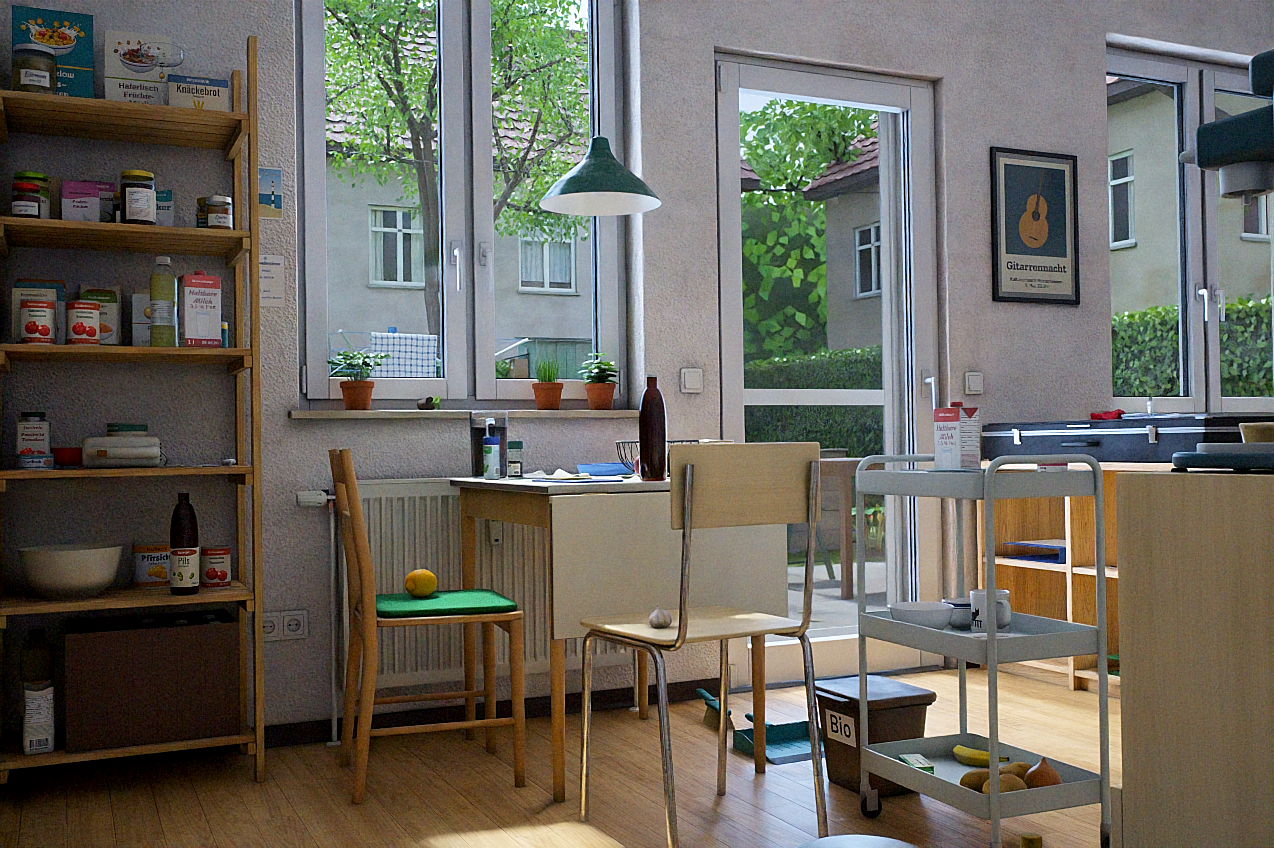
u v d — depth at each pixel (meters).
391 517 3.583
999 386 4.661
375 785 3.094
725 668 2.942
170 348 3.073
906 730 2.930
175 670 3.086
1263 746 1.247
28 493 3.269
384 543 3.567
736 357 4.232
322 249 3.712
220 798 3.000
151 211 3.105
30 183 3.005
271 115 3.552
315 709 3.571
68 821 2.833
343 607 3.515
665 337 4.071
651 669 4.026
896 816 2.774
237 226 3.445
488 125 3.941
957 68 4.606
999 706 3.901
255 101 3.166
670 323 4.080
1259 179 1.343
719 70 4.218
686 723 3.727
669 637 2.499
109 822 2.820
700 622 2.702
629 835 2.667
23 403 3.268
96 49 3.360
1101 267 4.890
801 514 2.602
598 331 4.110
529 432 3.864
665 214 4.080
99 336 3.045
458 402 3.904
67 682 2.983
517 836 2.672
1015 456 2.380
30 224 2.947
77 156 3.335
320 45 3.722
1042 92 4.778
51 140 3.309
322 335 3.707
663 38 4.090
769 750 3.367
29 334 2.957
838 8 4.386
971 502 4.594
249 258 3.184
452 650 3.646
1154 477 1.368
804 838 2.630
